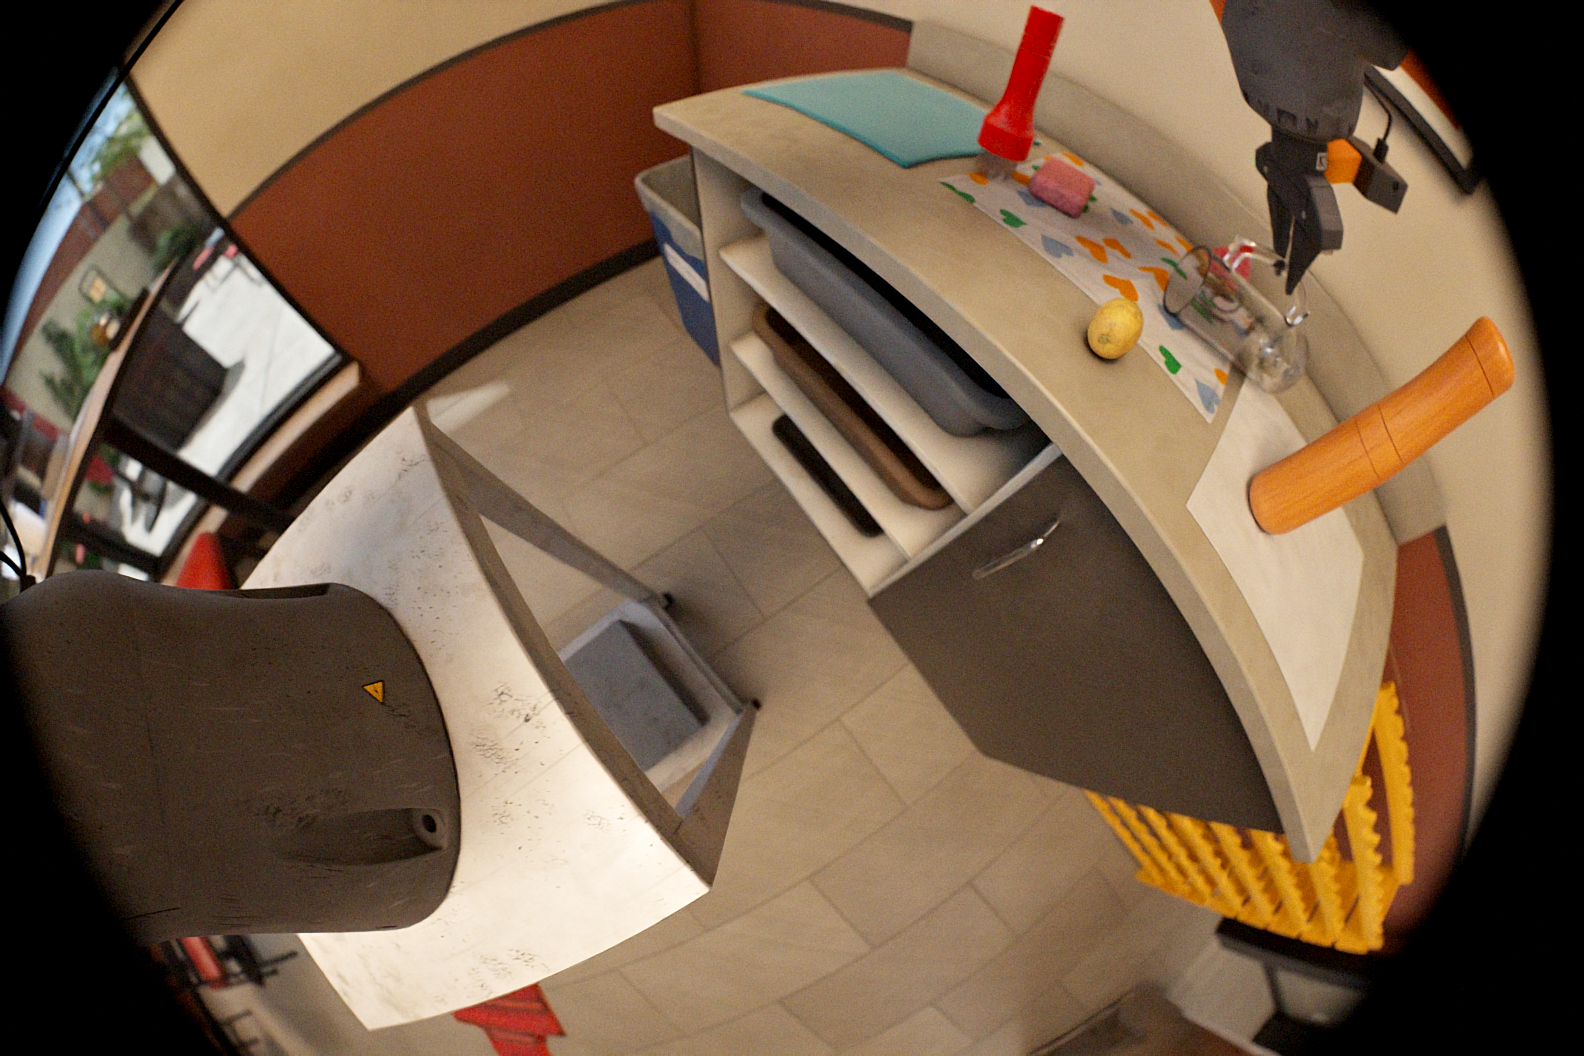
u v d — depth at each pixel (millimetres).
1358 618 181
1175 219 376
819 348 627
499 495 367
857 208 333
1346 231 162
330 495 236
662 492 1220
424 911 129
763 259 691
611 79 903
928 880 819
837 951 745
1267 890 318
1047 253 321
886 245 313
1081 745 461
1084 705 420
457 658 199
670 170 961
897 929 765
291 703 108
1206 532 221
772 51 761
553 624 1076
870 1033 612
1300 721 159
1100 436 248
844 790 926
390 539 224
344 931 86
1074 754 488
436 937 129
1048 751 558
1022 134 303
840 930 772
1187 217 358
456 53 580
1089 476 261
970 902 783
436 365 1330
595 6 671
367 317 1000
